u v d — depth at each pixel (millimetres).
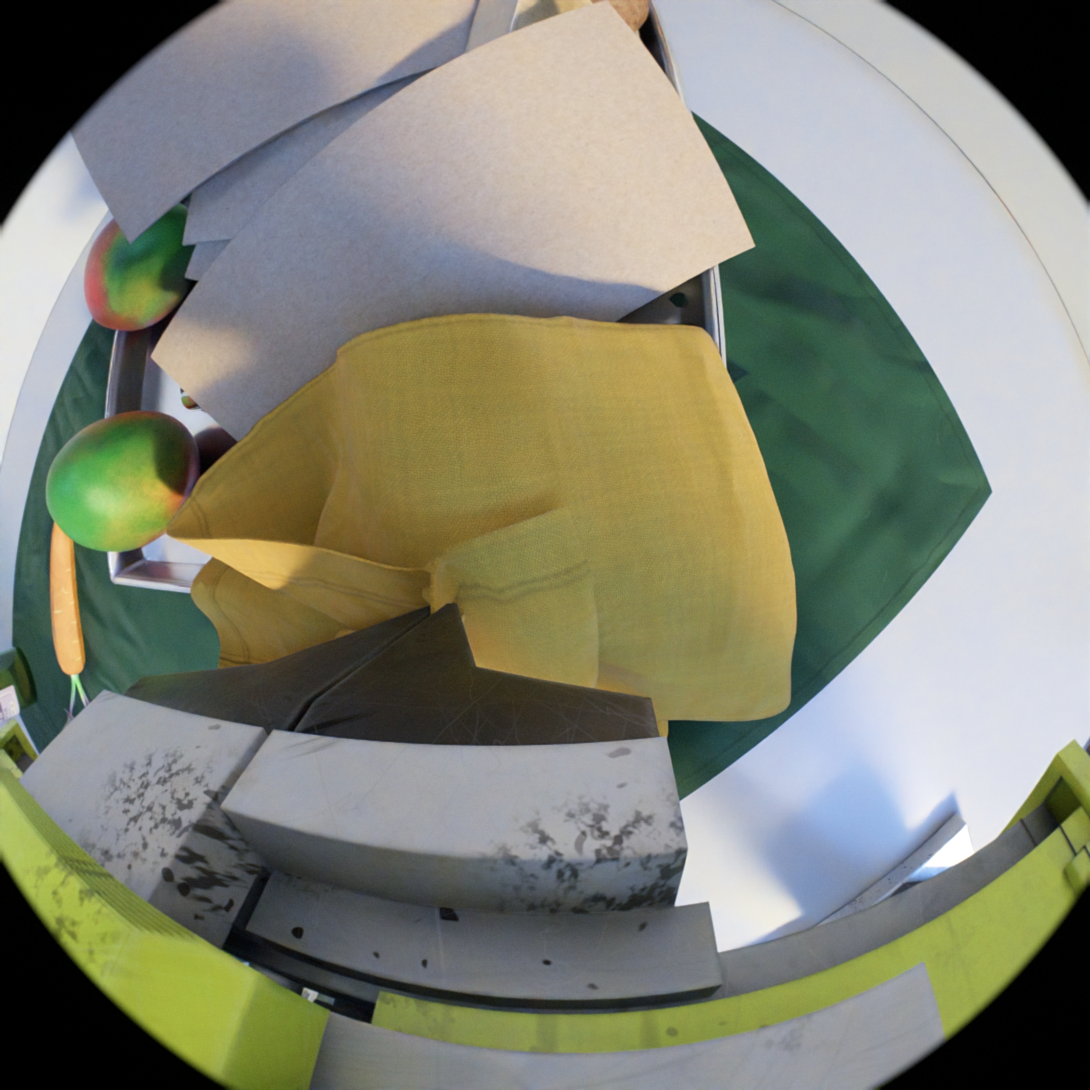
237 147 72
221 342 116
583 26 68
